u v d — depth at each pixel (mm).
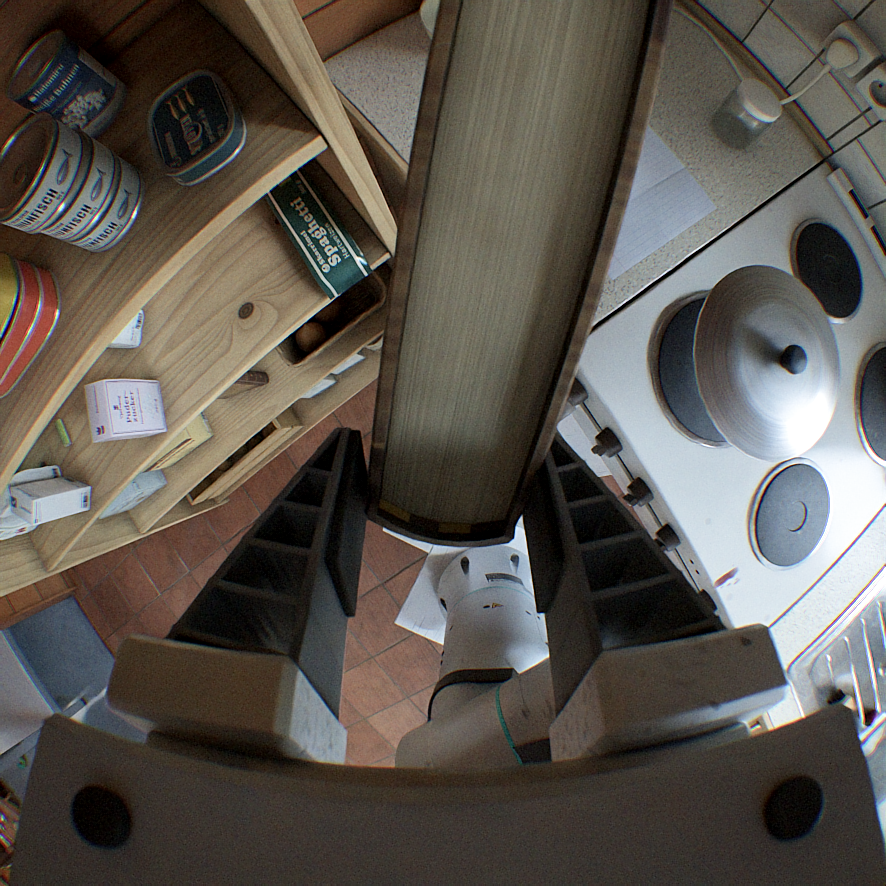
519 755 264
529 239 65
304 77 221
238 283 606
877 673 519
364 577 1488
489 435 84
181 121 278
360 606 1496
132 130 301
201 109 276
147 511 999
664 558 64
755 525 516
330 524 75
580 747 50
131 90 299
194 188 300
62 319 315
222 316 611
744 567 526
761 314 374
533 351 75
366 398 1453
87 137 223
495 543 96
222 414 970
